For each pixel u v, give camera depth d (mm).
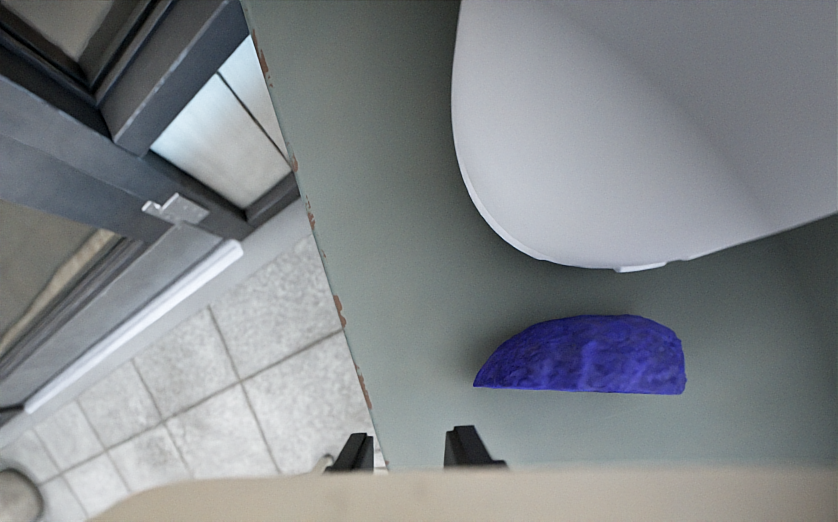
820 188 56
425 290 142
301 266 754
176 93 368
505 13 63
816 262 105
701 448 133
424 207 131
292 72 127
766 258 108
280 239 743
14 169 389
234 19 324
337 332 787
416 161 126
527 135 72
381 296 148
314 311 785
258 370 895
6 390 1059
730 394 124
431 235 134
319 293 765
